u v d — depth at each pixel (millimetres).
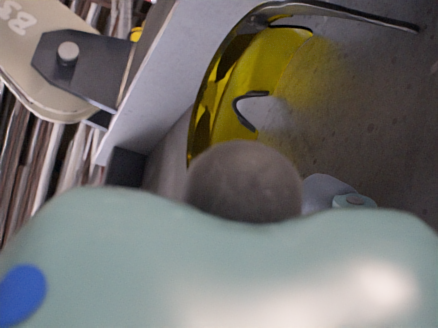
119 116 601
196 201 51
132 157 720
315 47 276
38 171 5317
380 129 194
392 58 198
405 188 169
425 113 169
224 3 352
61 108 579
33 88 570
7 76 583
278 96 309
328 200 132
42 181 5319
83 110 594
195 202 51
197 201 50
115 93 593
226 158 51
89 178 4815
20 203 5400
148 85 505
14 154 5148
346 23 246
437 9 175
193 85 490
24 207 5396
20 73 568
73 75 576
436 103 164
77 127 5547
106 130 657
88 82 582
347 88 229
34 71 576
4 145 5372
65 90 573
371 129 200
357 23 235
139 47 559
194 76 471
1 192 5247
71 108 584
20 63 571
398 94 188
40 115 602
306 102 268
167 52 435
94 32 628
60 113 583
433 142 161
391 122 188
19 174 5232
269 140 304
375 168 190
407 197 167
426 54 176
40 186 5437
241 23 281
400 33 196
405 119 179
